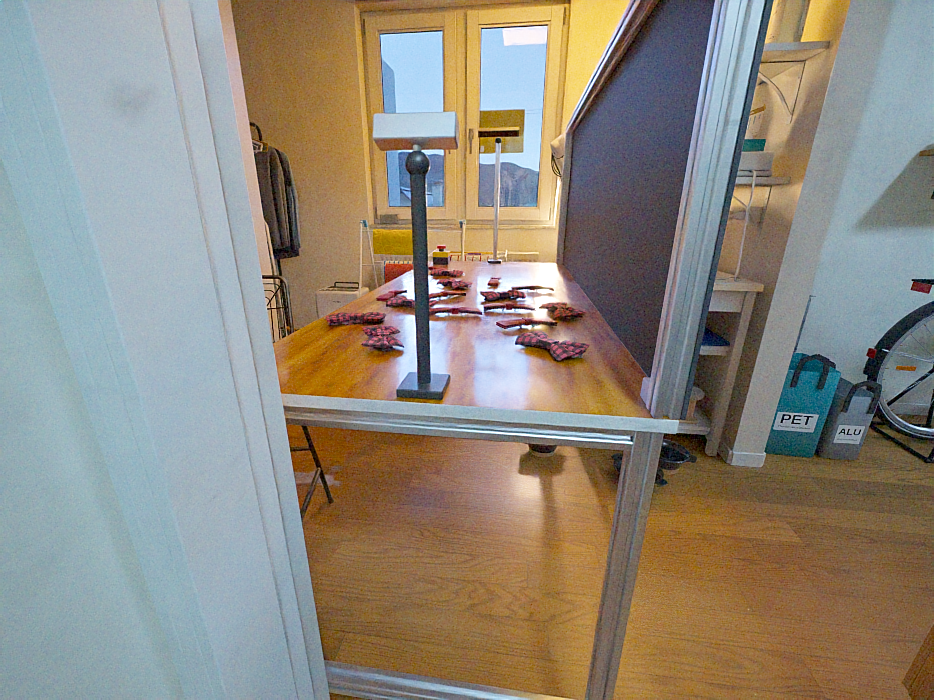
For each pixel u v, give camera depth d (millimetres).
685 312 427
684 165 484
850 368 2117
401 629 1034
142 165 239
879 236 1904
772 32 1312
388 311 952
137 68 233
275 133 2762
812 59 1335
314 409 537
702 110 376
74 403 245
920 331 2015
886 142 1784
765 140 1436
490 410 489
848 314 2033
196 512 293
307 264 3040
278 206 2651
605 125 983
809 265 1431
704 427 1760
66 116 198
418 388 511
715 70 351
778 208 1474
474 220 2870
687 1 500
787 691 903
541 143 2646
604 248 923
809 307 2047
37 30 185
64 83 197
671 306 423
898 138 1773
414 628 1036
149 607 304
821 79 1290
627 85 783
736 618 1065
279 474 454
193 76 287
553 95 2538
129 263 234
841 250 1944
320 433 1942
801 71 1381
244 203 372
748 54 344
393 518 1407
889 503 1487
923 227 1869
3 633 215
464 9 2472
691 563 1231
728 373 1632
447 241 2846
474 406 491
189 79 284
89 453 255
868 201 1865
